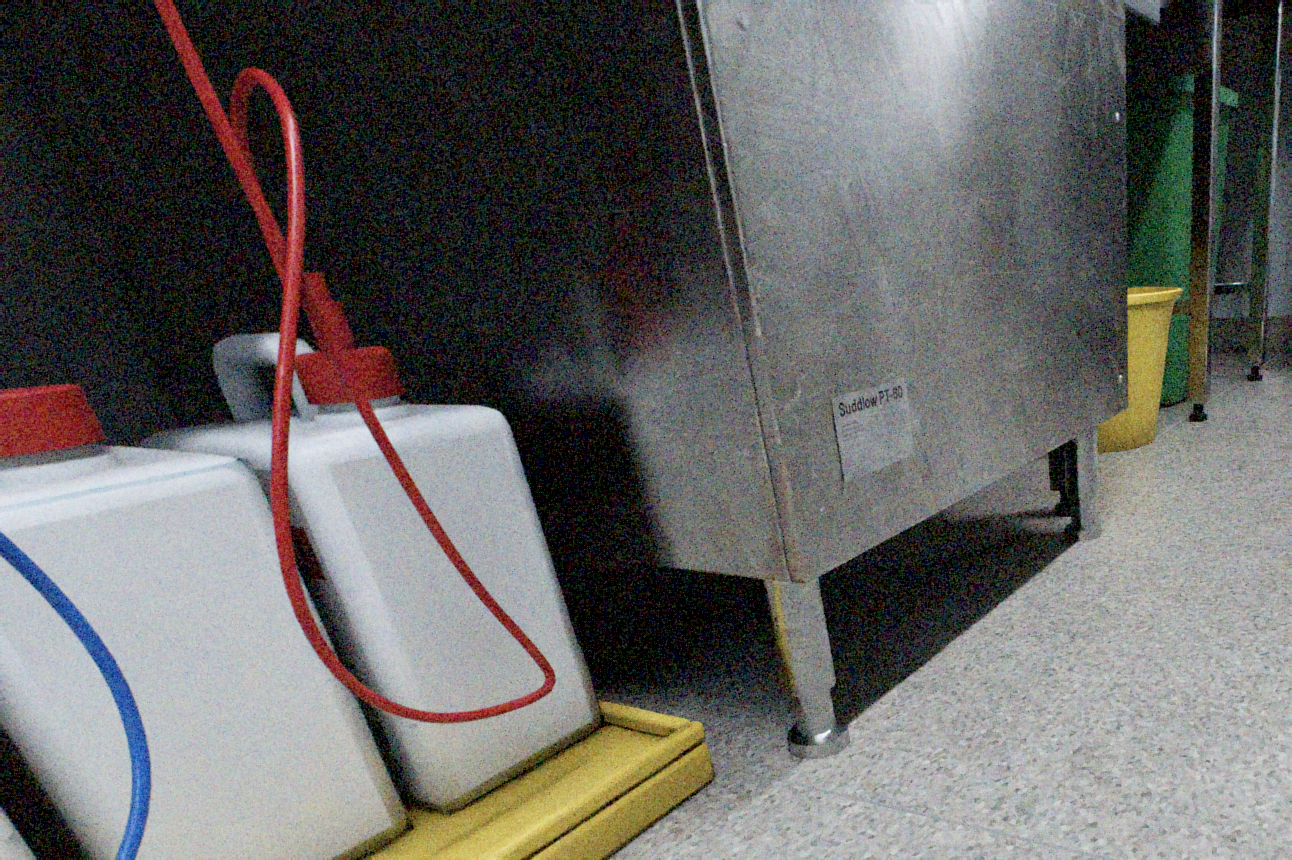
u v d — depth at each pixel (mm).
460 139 537
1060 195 821
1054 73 777
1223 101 1788
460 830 546
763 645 872
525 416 617
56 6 656
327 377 487
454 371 631
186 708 436
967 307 698
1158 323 1484
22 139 748
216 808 453
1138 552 1051
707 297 505
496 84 508
